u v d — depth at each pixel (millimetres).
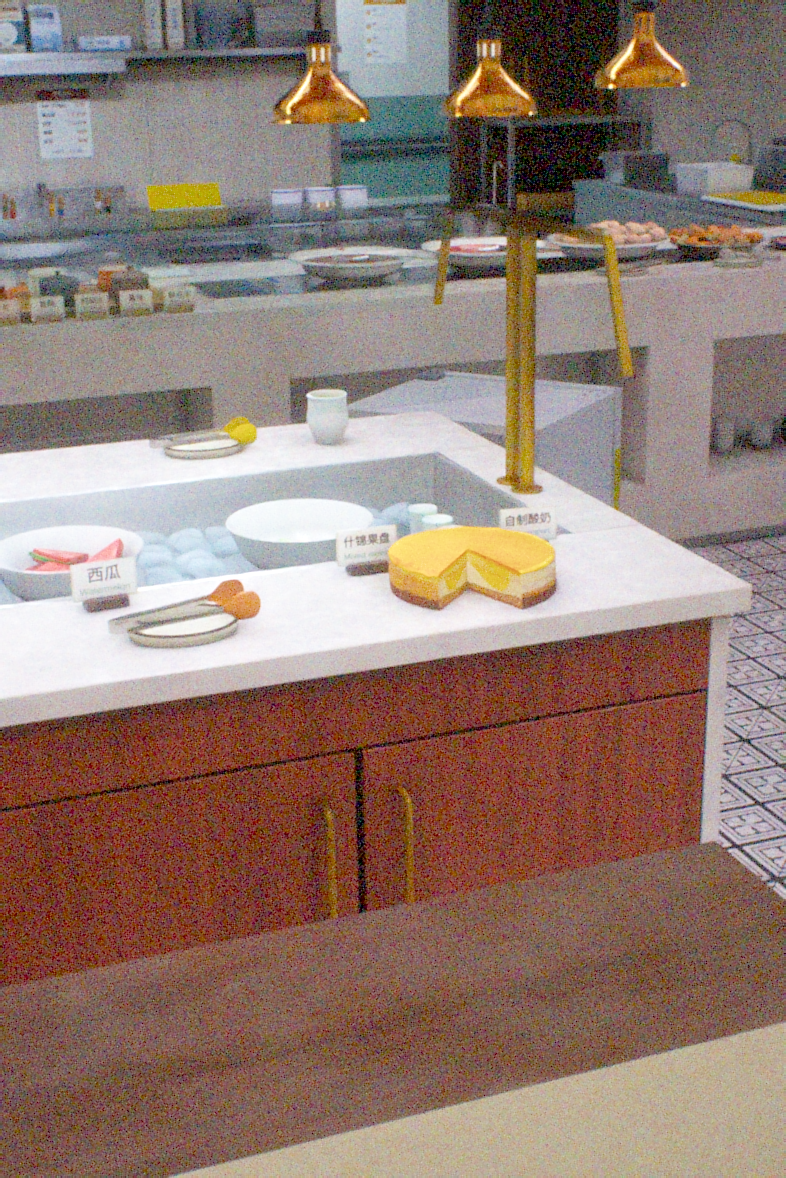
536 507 2417
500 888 788
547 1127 650
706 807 2398
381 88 10823
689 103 9188
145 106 7545
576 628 2188
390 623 2148
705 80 9002
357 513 2715
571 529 2530
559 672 2236
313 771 2146
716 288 5077
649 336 5047
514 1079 645
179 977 719
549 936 746
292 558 2562
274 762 2136
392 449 3029
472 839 2267
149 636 2072
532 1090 642
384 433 3149
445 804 2234
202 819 2111
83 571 2202
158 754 2063
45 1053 668
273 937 750
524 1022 682
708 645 2310
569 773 2291
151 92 7534
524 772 2264
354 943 743
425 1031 677
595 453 3628
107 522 2817
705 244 5359
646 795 2350
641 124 9581
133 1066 658
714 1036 670
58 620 2184
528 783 2272
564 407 3532
